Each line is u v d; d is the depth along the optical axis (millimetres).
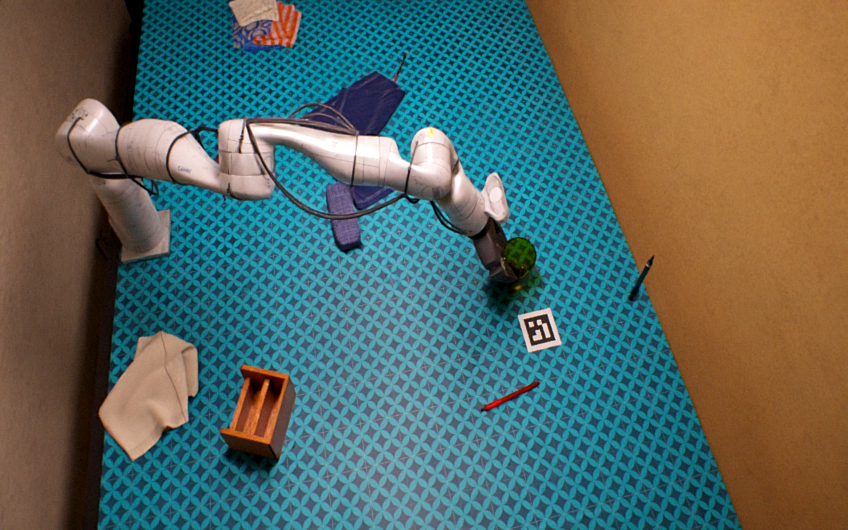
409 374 1192
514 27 1731
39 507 1356
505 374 1195
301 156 1470
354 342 1224
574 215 1395
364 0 1781
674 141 1304
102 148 1004
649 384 1189
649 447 1125
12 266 1414
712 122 1164
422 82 1608
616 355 1219
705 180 1217
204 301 1264
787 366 1064
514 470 1101
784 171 997
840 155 878
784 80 962
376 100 1564
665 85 1301
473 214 1040
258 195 904
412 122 1533
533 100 1582
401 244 1346
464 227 1058
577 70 1721
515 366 1204
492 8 1773
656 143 1376
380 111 1525
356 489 1079
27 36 1678
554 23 1821
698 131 1213
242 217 1375
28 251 1503
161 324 1235
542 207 1405
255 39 1637
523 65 1650
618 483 1091
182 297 1268
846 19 827
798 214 981
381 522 1051
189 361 1178
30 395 1401
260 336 1226
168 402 1146
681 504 1073
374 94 1575
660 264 1447
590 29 1600
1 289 1351
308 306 1263
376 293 1282
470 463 1106
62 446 1512
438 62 1649
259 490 1074
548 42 1891
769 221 1052
